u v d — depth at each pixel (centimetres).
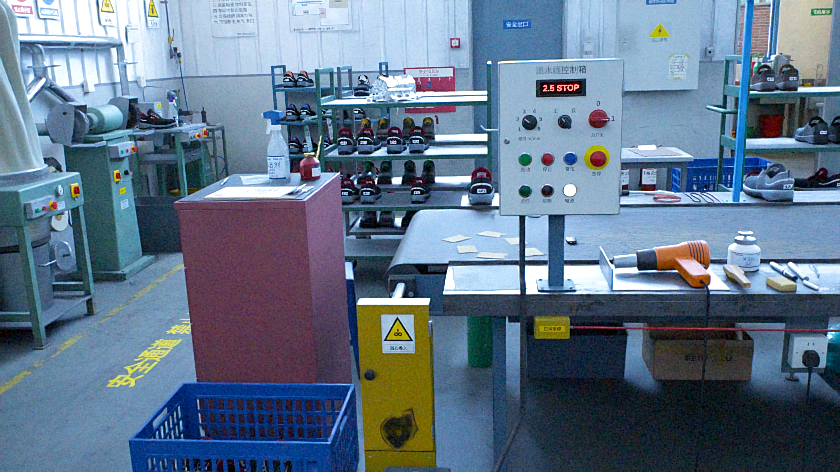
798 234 247.9
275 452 216.3
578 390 310.0
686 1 651.2
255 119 729.9
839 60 652.3
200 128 604.9
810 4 954.4
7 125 365.1
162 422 239.6
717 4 667.2
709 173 485.5
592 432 275.8
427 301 194.4
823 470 246.7
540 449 265.2
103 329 398.6
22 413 305.3
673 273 208.5
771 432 271.8
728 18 670.9
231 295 253.6
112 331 395.2
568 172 186.6
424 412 199.4
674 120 694.5
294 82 688.3
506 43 701.6
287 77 677.1
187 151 615.2
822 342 196.8
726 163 521.3
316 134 728.0
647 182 691.4
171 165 655.4
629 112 696.5
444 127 715.2
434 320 396.3
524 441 271.0
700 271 195.7
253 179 286.1
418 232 267.4
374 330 195.0
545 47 699.3
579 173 186.4
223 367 260.3
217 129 628.4
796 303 190.4
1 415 304.1
